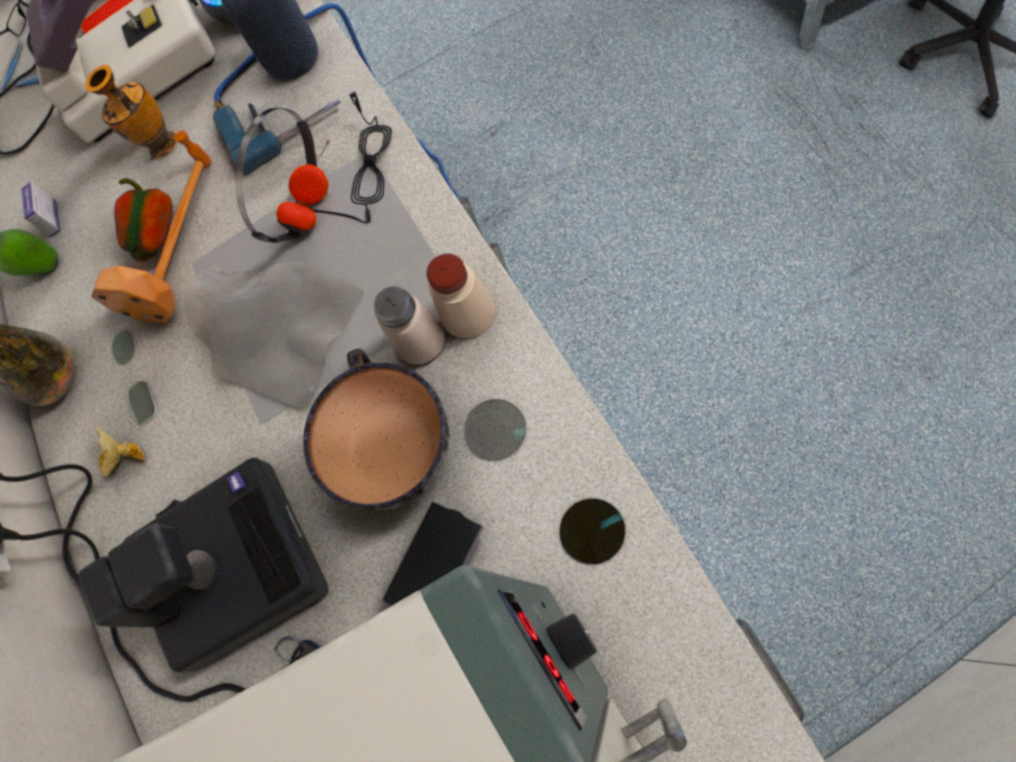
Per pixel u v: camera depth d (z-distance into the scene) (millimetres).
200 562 698
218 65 978
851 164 1768
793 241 1729
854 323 1645
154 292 785
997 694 991
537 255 1819
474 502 733
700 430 1629
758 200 1776
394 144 880
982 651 1214
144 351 849
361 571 728
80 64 916
